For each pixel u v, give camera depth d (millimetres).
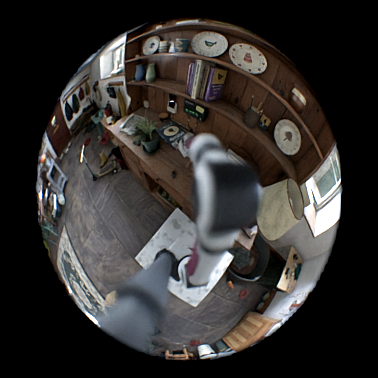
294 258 781
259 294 1094
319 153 178
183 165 804
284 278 687
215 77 384
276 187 387
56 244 648
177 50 309
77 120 1582
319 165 202
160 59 492
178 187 736
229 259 596
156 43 328
